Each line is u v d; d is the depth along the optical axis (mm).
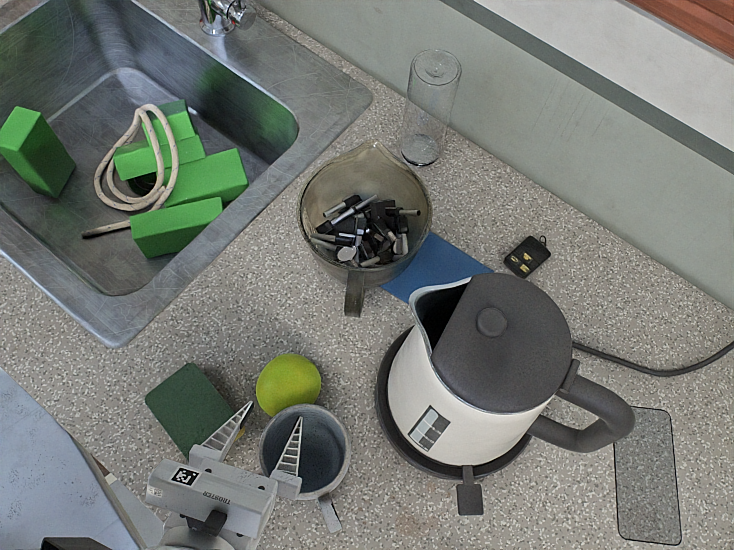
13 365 690
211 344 708
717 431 686
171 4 916
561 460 668
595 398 487
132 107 1049
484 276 513
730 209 657
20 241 750
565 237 780
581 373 708
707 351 724
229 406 680
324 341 714
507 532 637
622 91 636
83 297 723
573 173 774
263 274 746
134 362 696
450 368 479
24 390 727
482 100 784
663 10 525
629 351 721
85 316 712
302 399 630
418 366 522
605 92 651
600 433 530
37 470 692
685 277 781
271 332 716
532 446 673
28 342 702
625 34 586
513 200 800
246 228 770
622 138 681
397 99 861
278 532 629
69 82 1024
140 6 916
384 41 824
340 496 645
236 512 441
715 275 743
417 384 536
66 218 958
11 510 674
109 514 676
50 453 699
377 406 663
